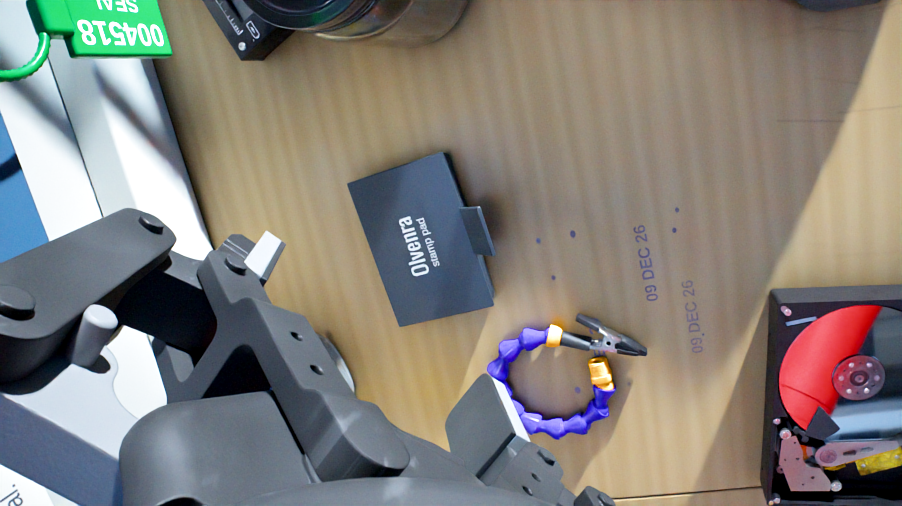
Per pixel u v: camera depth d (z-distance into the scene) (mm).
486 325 427
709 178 358
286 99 420
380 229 409
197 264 126
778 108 336
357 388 474
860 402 347
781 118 337
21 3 382
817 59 323
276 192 444
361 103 406
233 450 75
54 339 71
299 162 431
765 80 334
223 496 67
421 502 51
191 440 71
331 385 96
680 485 421
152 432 70
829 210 343
